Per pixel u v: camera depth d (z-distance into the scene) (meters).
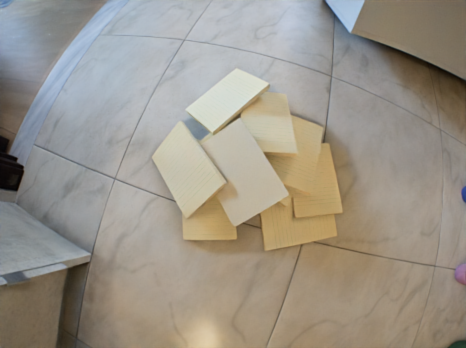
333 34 0.491
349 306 0.329
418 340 0.297
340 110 0.427
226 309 0.330
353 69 0.459
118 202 0.371
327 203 0.353
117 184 0.380
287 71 0.447
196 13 0.499
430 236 0.359
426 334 0.299
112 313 0.317
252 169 0.306
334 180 0.370
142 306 0.325
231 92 0.377
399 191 0.385
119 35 0.482
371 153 0.404
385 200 0.380
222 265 0.349
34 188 0.372
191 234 0.348
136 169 0.388
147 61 0.452
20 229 0.268
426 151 0.410
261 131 0.349
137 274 0.340
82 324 0.305
